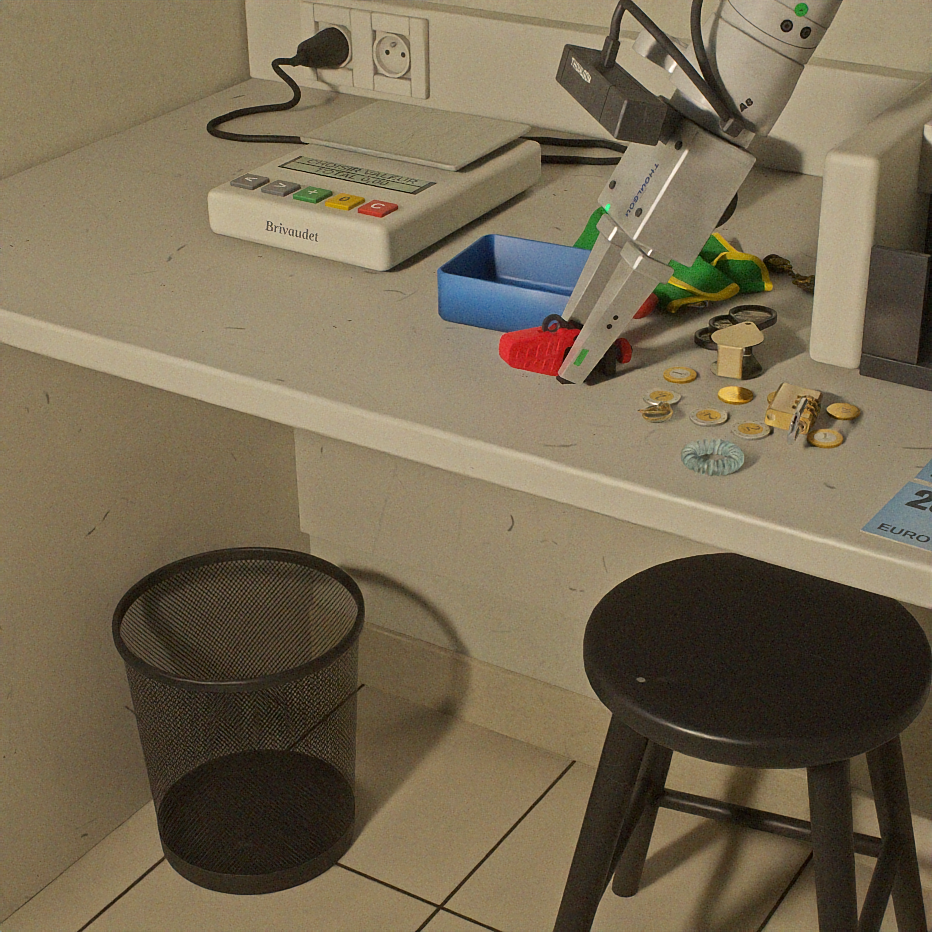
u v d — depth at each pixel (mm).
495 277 1421
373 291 1413
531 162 1583
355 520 2140
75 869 1966
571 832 2008
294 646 2249
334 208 1448
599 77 1152
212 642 2096
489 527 2031
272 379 1276
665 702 1458
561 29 1709
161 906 1913
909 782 1889
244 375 1283
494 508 2015
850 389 1248
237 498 2069
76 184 1642
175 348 1325
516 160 1562
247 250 1493
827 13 1152
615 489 1142
